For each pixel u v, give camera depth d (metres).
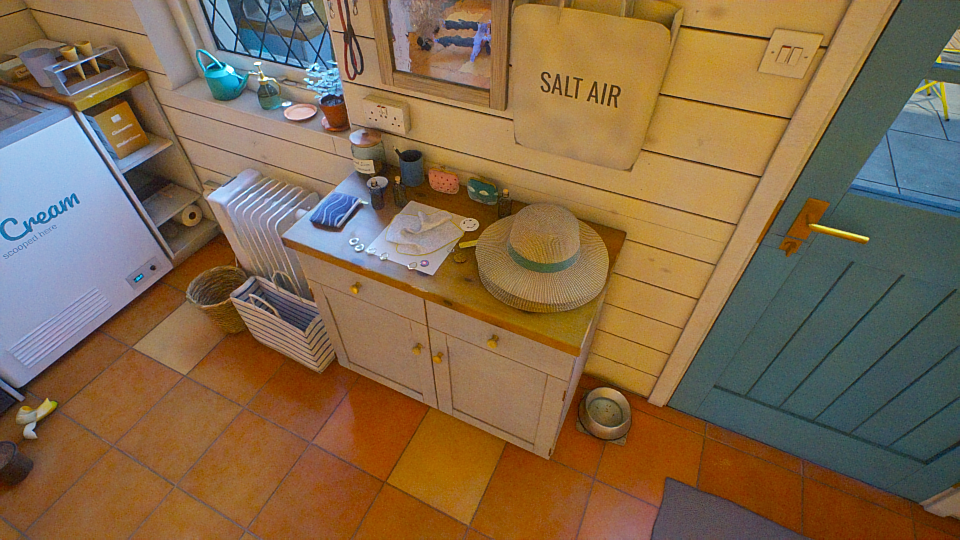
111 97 2.025
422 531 1.582
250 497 1.661
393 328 1.538
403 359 1.656
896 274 1.162
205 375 2.001
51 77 1.747
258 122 1.843
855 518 1.599
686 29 1.007
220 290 2.129
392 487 1.681
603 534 1.572
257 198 1.877
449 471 1.718
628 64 0.999
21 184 1.702
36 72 1.788
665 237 1.371
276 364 2.035
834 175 1.066
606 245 1.369
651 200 1.312
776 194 1.135
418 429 1.828
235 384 1.970
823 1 0.880
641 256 1.454
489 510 1.626
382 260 1.334
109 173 1.961
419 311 1.384
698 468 1.718
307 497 1.660
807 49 0.931
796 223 1.172
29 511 1.635
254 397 1.929
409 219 1.451
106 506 1.644
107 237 2.030
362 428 1.833
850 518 1.599
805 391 1.535
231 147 2.034
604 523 1.595
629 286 1.556
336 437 1.809
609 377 1.928
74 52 1.761
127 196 2.081
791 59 0.947
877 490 1.661
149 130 2.196
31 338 1.884
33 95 1.843
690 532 1.569
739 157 1.132
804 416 1.610
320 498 1.657
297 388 1.955
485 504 1.639
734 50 0.993
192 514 1.624
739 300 1.401
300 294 2.061
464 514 1.618
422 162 1.538
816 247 1.193
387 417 1.864
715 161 1.164
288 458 1.755
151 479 1.706
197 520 1.611
